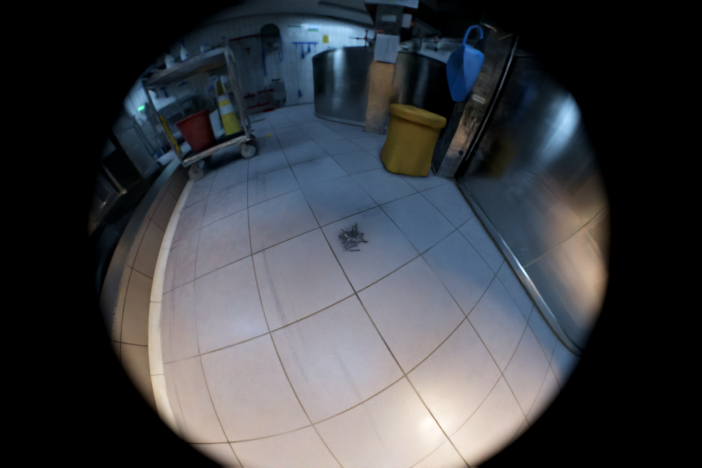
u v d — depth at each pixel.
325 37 1.803
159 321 0.274
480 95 0.441
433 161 1.039
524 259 0.437
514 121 0.351
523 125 0.314
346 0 0.838
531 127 0.280
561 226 0.256
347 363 0.327
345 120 1.550
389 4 0.365
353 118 1.489
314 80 1.461
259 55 1.597
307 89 2.778
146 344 0.180
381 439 0.187
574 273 0.207
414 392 0.271
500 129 0.446
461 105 0.573
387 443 0.178
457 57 0.412
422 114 0.551
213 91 1.514
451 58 0.440
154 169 0.668
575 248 0.204
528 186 0.374
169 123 1.507
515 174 0.427
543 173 0.293
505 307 0.400
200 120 0.613
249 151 0.942
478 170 0.663
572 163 0.165
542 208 0.328
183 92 1.284
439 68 0.829
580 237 0.182
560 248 0.267
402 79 0.992
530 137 0.302
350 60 0.959
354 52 0.876
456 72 0.503
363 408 0.249
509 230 0.506
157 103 1.022
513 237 0.487
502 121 0.419
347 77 1.123
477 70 0.315
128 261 0.223
